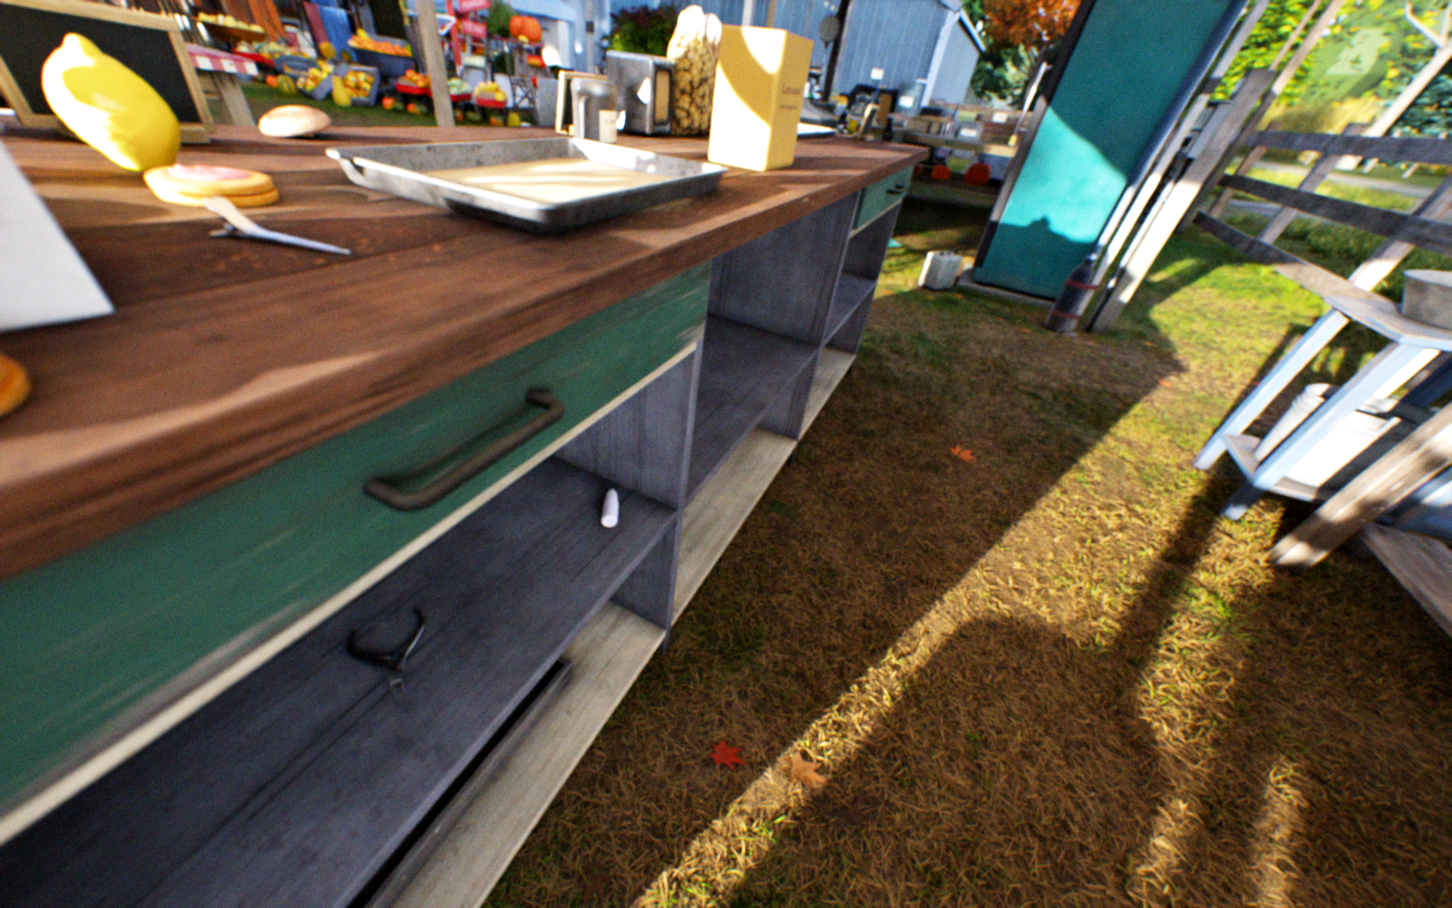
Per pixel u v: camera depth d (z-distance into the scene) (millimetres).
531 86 8299
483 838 780
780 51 859
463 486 398
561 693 967
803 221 1391
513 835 786
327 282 338
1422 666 1366
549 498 892
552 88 4221
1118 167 3103
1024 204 3377
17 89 510
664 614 1078
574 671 1004
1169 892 914
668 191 618
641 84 1136
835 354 2325
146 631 249
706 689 1102
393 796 523
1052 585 1456
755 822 916
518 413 425
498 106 8073
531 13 16630
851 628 1269
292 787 523
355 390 266
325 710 581
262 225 413
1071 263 3413
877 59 15073
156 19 555
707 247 567
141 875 469
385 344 281
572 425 502
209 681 282
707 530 1353
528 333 366
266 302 305
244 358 254
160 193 427
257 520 272
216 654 279
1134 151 3045
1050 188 3282
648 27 13932
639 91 1145
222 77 1719
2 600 207
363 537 333
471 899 727
